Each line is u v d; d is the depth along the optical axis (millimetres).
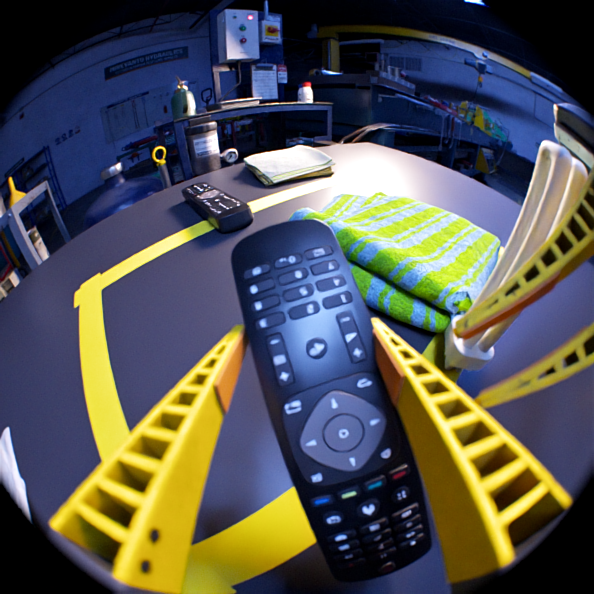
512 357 143
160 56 2707
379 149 671
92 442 103
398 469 68
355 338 88
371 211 243
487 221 321
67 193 3347
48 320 183
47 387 124
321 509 65
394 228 218
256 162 419
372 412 77
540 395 110
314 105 795
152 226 313
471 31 1472
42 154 2194
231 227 272
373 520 60
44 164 2240
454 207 347
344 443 73
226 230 271
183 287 213
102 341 167
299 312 93
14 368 125
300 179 410
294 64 10173
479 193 436
